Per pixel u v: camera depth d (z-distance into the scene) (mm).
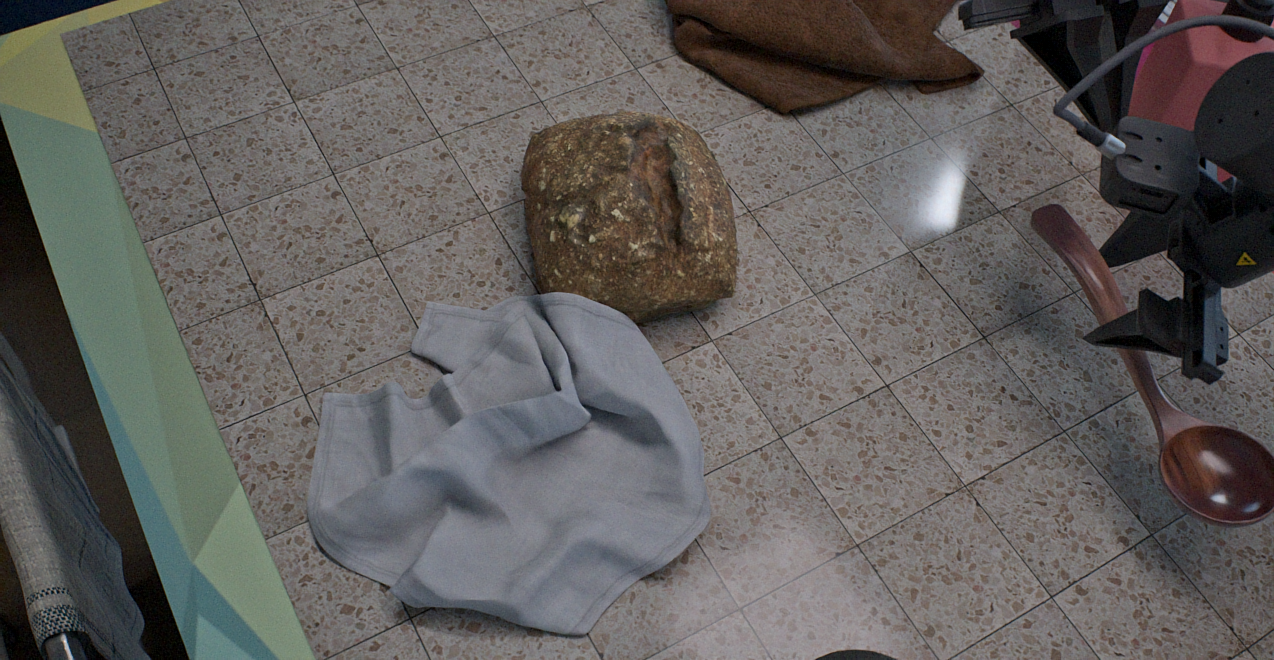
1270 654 698
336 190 868
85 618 830
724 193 806
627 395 739
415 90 933
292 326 796
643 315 801
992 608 707
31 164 868
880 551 725
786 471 753
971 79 971
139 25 960
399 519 698
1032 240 879
